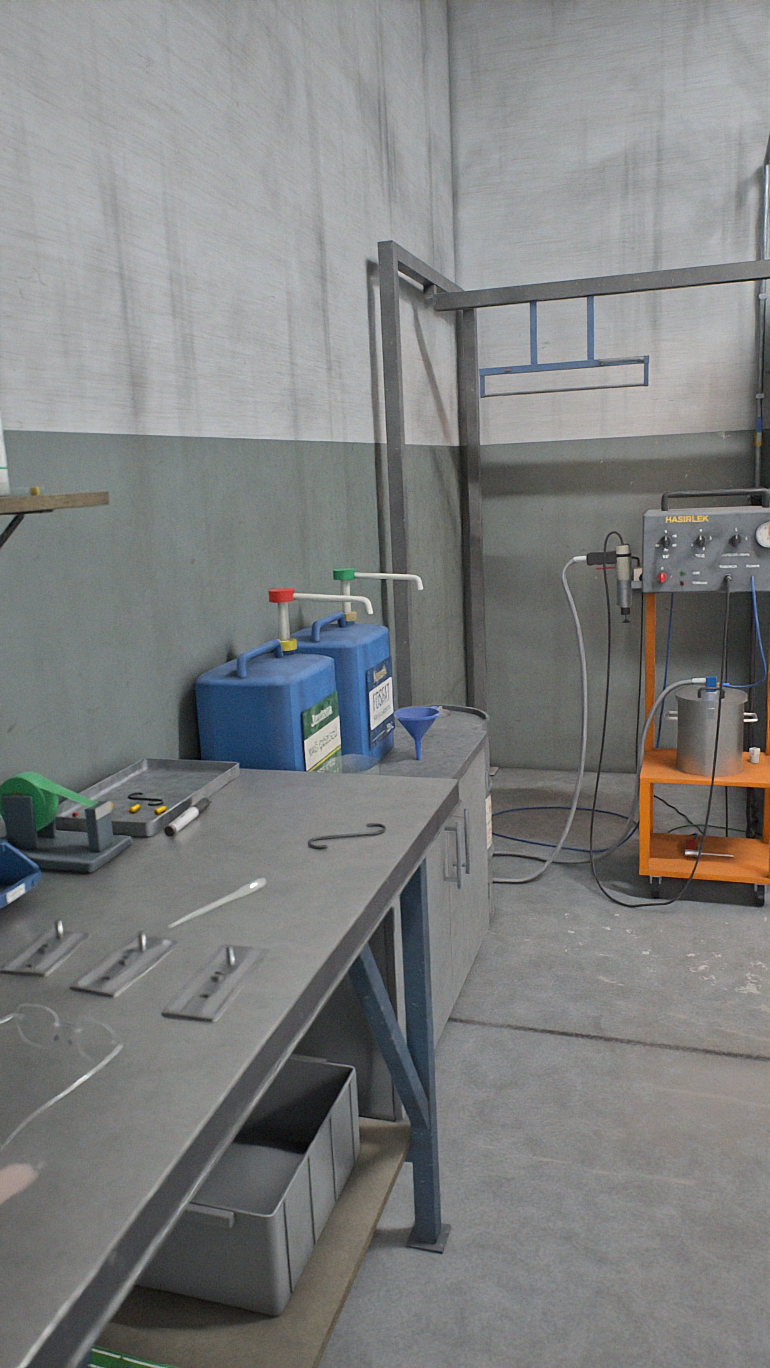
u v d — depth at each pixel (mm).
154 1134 825
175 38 2005
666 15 3859
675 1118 2161
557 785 4422
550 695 4574
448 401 4225
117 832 1526
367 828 1506
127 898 1296
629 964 2827
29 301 1585
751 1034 2458
